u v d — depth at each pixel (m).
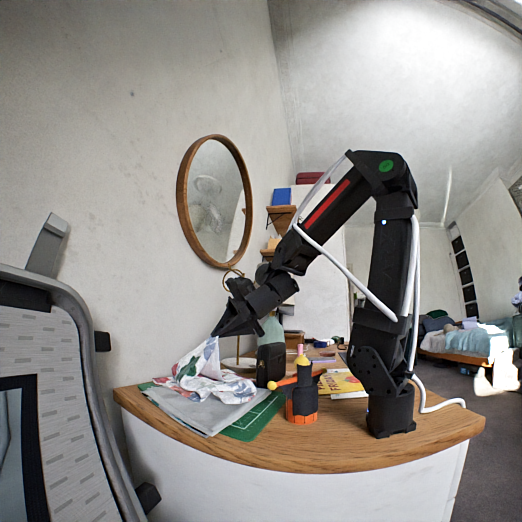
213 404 0.183
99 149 0.119
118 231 0.194
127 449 0.089
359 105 1.514
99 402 0.063
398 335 0.170
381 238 0.221
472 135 1.494
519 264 1.679
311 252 0.349
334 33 0.769
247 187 0.761
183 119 0.304
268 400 0.245
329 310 1.391
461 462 0.081
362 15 0.566
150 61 0.127
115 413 0.107
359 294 3.170
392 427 0.133
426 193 2.816
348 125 1.779
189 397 0.180
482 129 1.342
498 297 2.123
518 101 0.717
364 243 3.770
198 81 0.299
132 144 0.185
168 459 0.092
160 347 0.272
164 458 0.091
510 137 1.218
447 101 1.199
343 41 0.841
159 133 0.244
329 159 2.308
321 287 1.463
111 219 0.176
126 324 0.198
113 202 0.175
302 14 0.592
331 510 0.073
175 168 0.325
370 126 1.762
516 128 1.043
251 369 0.397
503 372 0.817
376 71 1.102
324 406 0.235
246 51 0.487
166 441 0.105
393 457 0.097
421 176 2.446
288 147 1.900
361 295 3.167
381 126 1.741
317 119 1.720
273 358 0.317
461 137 1.591
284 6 0.508
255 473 0.100
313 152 2.195
